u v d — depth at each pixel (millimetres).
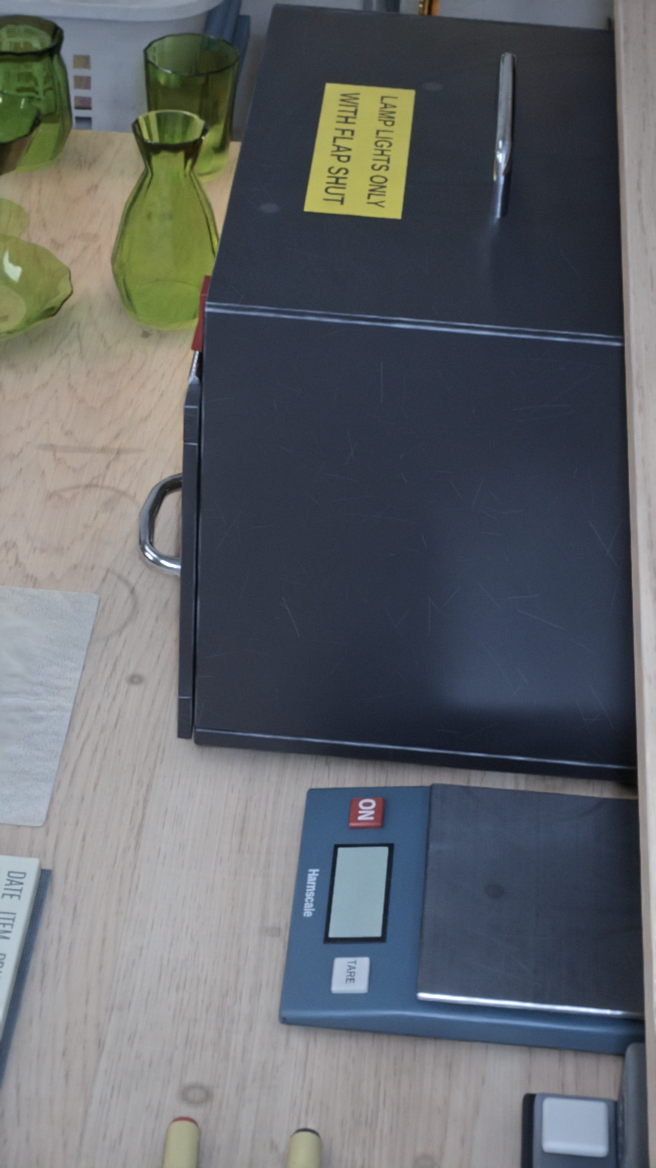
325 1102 1225
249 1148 1200
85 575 1550
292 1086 1232
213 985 1283
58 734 1429
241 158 1370
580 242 1316
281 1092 1228
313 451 1289
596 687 1365
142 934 1309
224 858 1357
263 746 1407
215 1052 1247
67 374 1729
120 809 1384
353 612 1347
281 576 1337
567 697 1370
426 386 1261
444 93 1445
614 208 1347
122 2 2846
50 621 1511
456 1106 1227
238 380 1267
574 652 1352
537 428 1271
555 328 1246
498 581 1328
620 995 1251
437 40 1501
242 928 1316
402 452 1285
